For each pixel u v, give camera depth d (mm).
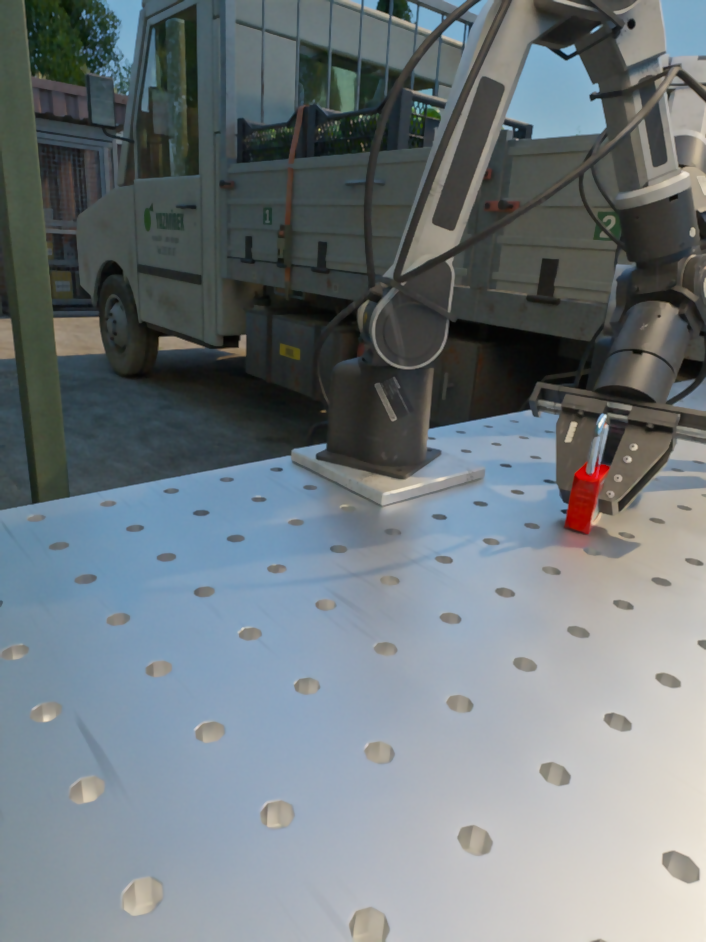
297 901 202
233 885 206
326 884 208
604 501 486
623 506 498
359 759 259
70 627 331
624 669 328
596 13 451
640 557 453
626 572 430
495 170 1809
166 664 310
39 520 456
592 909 206
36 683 289
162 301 3746
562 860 222
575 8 448
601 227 854
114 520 454
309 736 269
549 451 683
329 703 289
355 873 212
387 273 566
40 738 259
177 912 196
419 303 501
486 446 685
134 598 360
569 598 392
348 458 569
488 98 475
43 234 1504
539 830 233
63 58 11687
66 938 187
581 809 243
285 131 2635
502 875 215
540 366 2310
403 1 16421
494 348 2110
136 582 377
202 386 4374
